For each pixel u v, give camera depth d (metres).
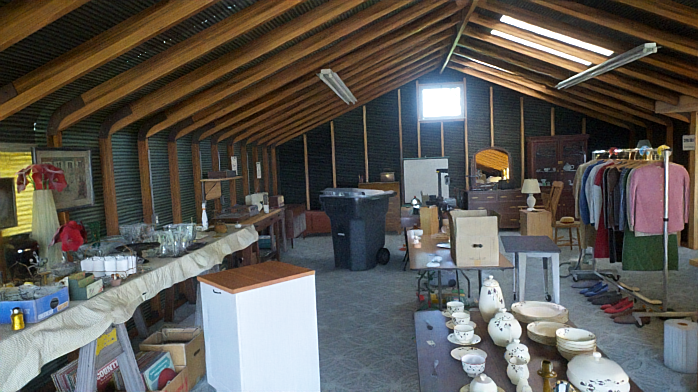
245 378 2.804
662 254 4.214
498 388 1.643
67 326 2.241
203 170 6.261
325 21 3.804
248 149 8.147
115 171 4.336
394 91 9.787
